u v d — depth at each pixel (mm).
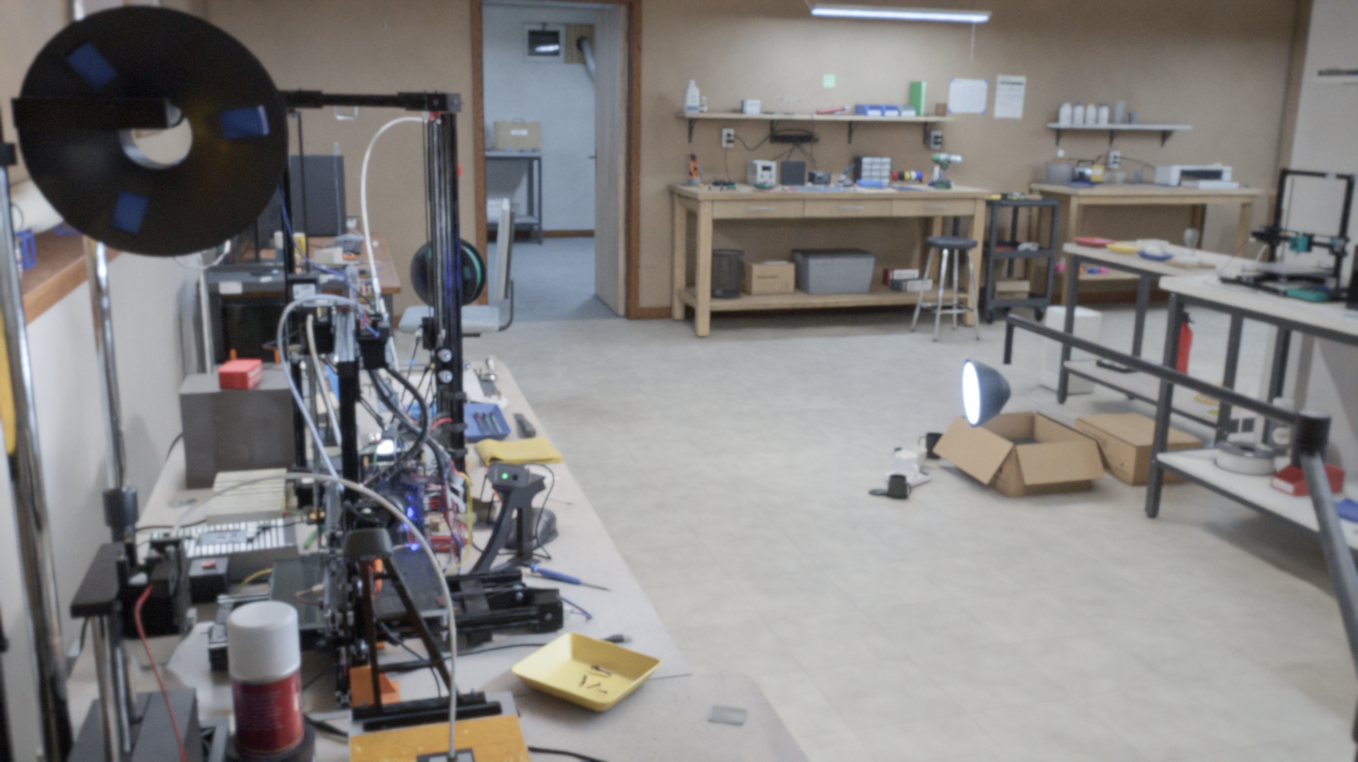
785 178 7588
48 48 896
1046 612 3435
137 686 1430
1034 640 3255
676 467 4704
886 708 2877
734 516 4169
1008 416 4828
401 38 6944
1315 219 4145
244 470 2145
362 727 1284
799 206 7198
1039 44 8126
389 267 4888
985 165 8225
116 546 944
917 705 2894
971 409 1535
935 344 7163
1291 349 4279
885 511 4249
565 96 11745
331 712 1379
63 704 982
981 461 4470
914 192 7362
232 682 1100
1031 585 3625
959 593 3555
